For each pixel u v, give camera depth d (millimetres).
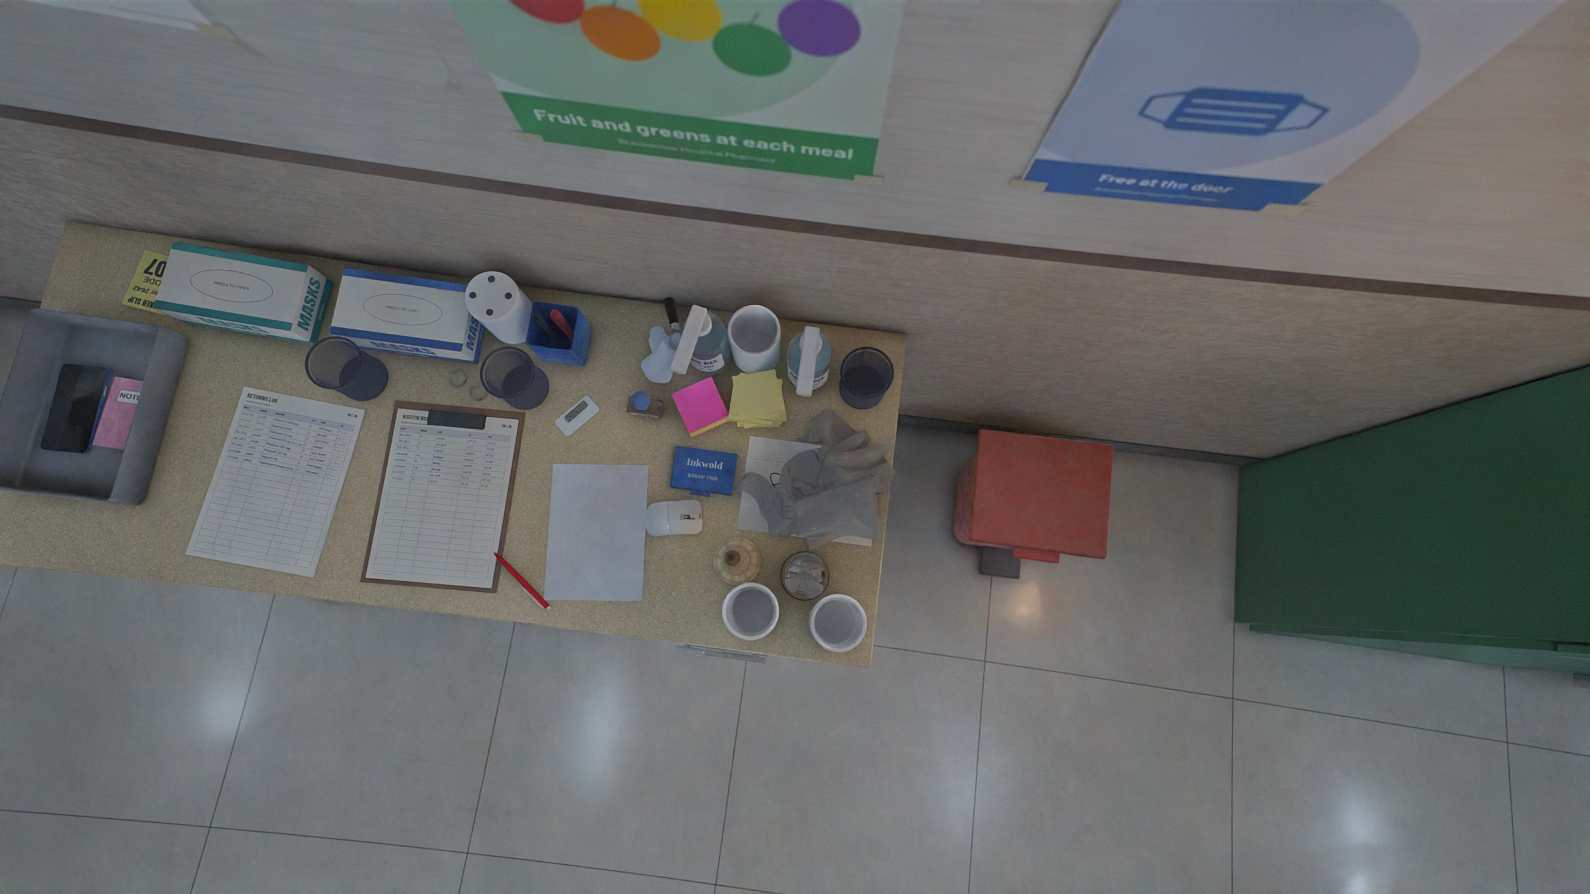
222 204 1406
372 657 2170
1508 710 2138
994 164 961
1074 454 1884
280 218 1427
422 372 1534
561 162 1091
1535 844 2087
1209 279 1185
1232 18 709
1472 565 1479
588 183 1137
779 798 2104
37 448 1510
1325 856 2080
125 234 1580
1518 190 914
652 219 1218
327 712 2148
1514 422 1437
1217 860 2078
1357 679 2150
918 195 1049
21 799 2121
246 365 1537
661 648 2168
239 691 2159
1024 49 773
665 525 1454
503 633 2178
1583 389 1331
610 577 1467
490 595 1463
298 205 1361
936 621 2177
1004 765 2115
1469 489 1505
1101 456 1883
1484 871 2076
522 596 1463
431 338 1462
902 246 1196
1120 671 2154
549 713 2142
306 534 1482
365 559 1473
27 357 1487
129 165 1313
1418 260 1075
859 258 1254
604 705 2145
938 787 2107
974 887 2068
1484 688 2146
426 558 1471
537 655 2167
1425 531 1587
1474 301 1170
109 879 2088
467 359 1507
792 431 1511
